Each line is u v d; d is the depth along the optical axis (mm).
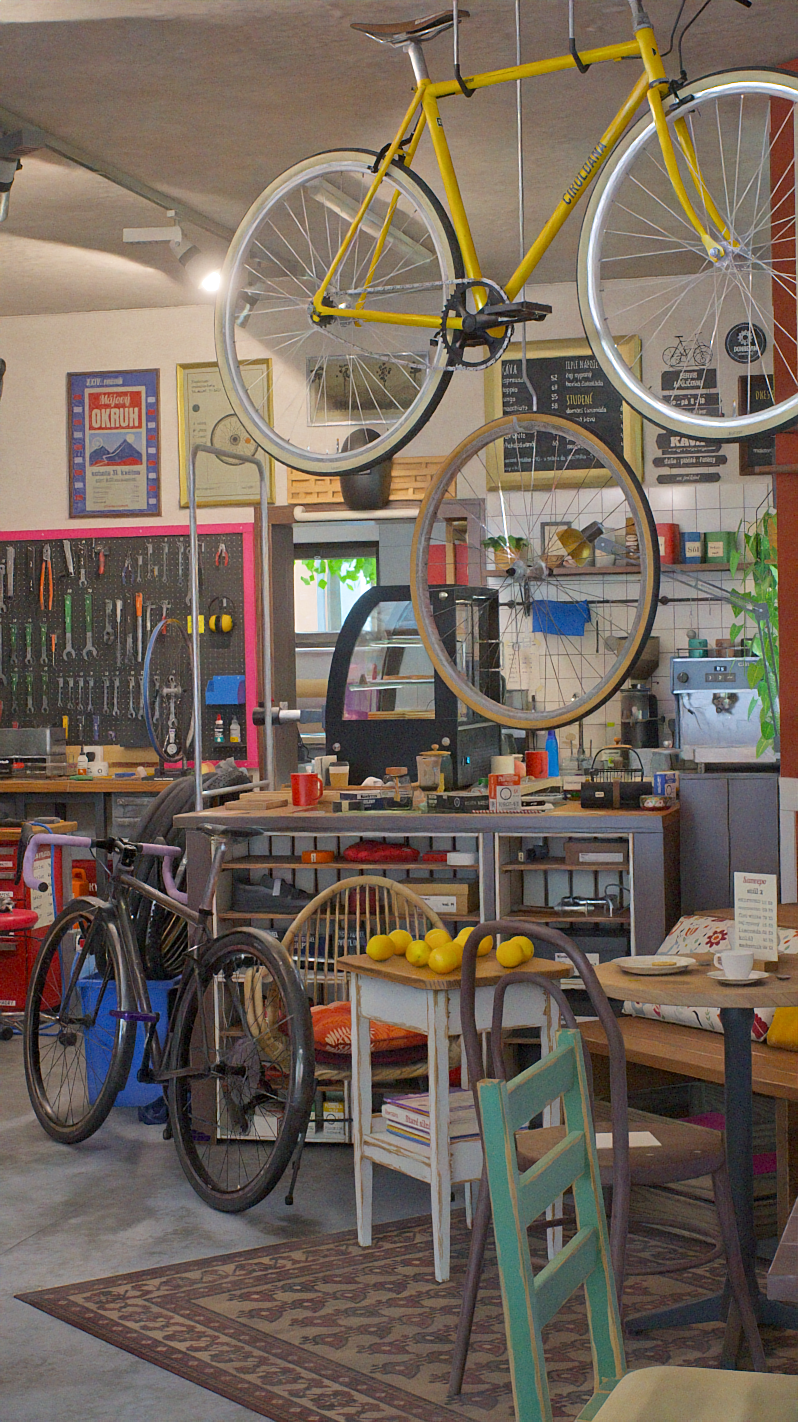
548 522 9932
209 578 10342
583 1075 2939
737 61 6243
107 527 10448
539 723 4846
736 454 9743
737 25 5892
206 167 7469
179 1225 5630
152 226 8445
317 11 5698
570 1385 4325
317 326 4837
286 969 5616
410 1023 5147
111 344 10457
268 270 8882
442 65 6235
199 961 5952
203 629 10353
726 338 9727
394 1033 5787
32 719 10582
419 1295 4955
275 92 6501
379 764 7567
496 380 9975
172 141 7094
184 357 10369
